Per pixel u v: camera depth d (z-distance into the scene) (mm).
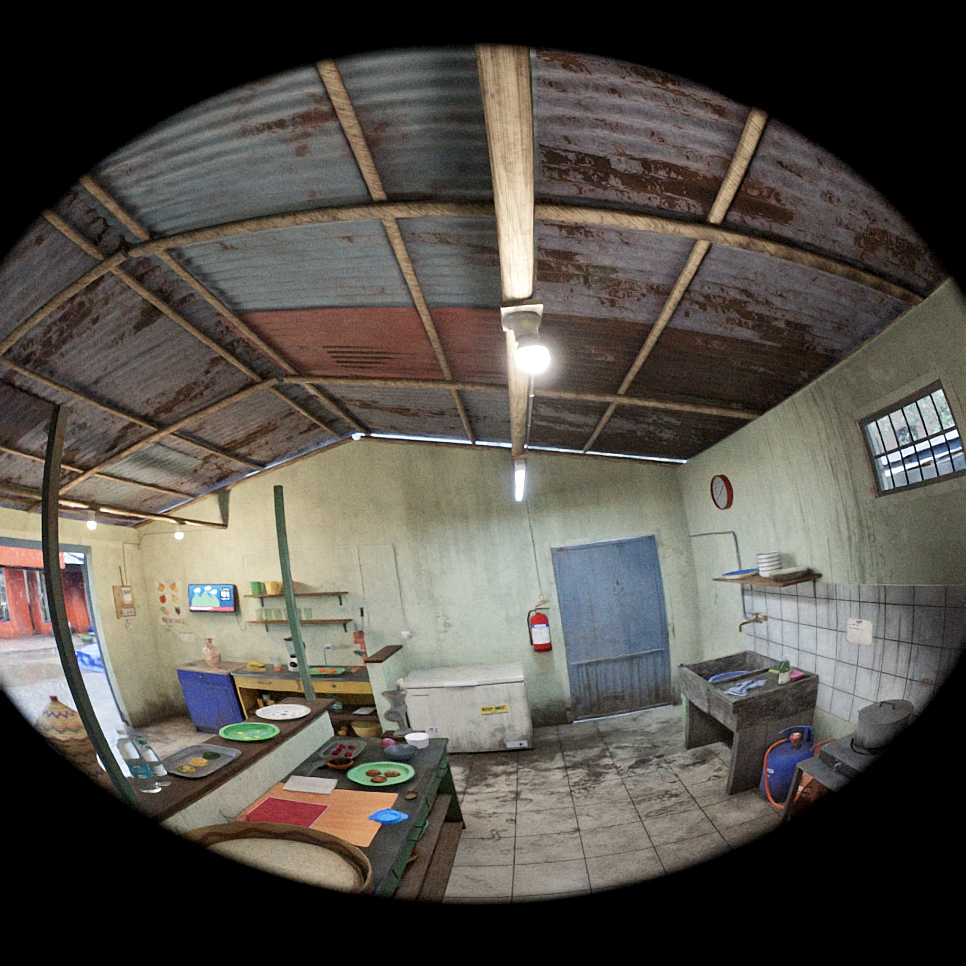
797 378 2016
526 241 638
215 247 1405
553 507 4054
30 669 4194
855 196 681
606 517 3995
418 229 1333
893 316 1196
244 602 4057
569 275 1552
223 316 2031
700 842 1198
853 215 769
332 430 4048
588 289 1625
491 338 2184
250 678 3384
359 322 2098
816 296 1278
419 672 3572
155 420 2715
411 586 3987
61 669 4706
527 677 3708
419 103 717
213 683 3391
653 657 3685
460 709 3143
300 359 2617
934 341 923
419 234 1378
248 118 701
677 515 3942
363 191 1116
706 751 2355
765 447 2405
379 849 854
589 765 2561
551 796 2137
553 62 525
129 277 1417
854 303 1226
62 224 909
